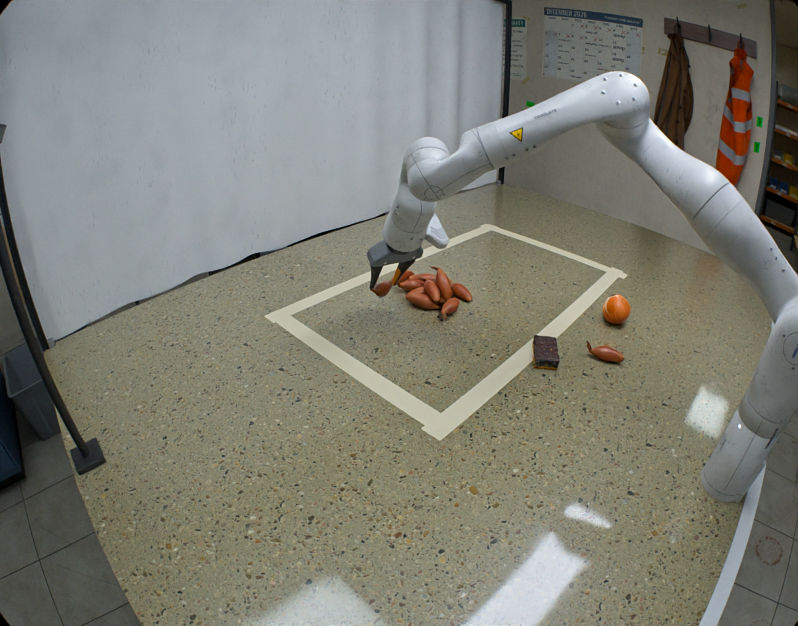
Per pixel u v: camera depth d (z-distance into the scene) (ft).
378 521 1.813
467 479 2.020
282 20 3.278
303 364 2.764
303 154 4.121
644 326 3.176
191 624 1.272
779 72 12.512
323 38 3.690
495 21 5.232
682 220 6.817
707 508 1.703
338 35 3.765
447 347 2.943
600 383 2.609
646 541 1.615
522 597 1.463
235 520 1.759
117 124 2.696
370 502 1.902
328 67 3.879
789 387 1.331
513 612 1.406
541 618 1.368
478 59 5.304
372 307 3.366
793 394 1.320
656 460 2.033
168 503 1.784
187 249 3.670
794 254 12.273
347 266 3.965
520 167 8.889
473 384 2.624
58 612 2.686
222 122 3.376
